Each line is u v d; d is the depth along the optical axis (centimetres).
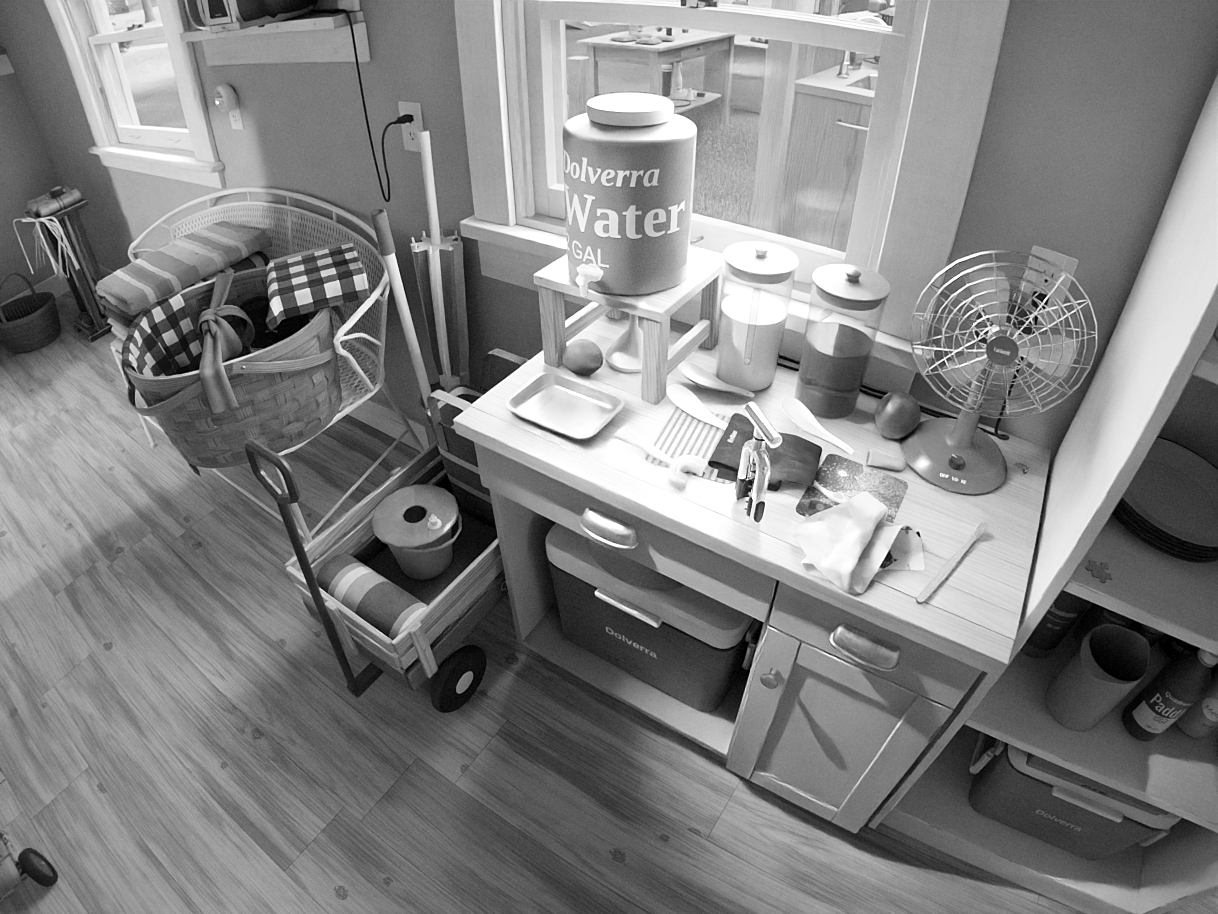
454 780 138.3
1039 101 77.5
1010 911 112.9
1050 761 90.9
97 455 217.8
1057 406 100.4
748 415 84.4
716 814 133.2
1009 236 90.6
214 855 120.8
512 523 130.7
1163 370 57.2
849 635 87.4
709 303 117.8
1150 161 73.2
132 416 235.2
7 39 242.3
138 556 182.7
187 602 171.1
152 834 122.2
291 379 142.2
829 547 85.2
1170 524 75.8
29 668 150.1
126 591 172.6
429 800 134.6
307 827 128.0
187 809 127.8
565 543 130.5
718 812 133.5
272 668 157.2
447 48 124.5
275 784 134.7
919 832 124.4
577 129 90.8
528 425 107.5
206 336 139.2
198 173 201.5
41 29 217.6
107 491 203.7
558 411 109.6
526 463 104.2
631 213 93.6
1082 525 69.8
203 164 192.4
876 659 85.6
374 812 131.8
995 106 81.3
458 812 132.9
